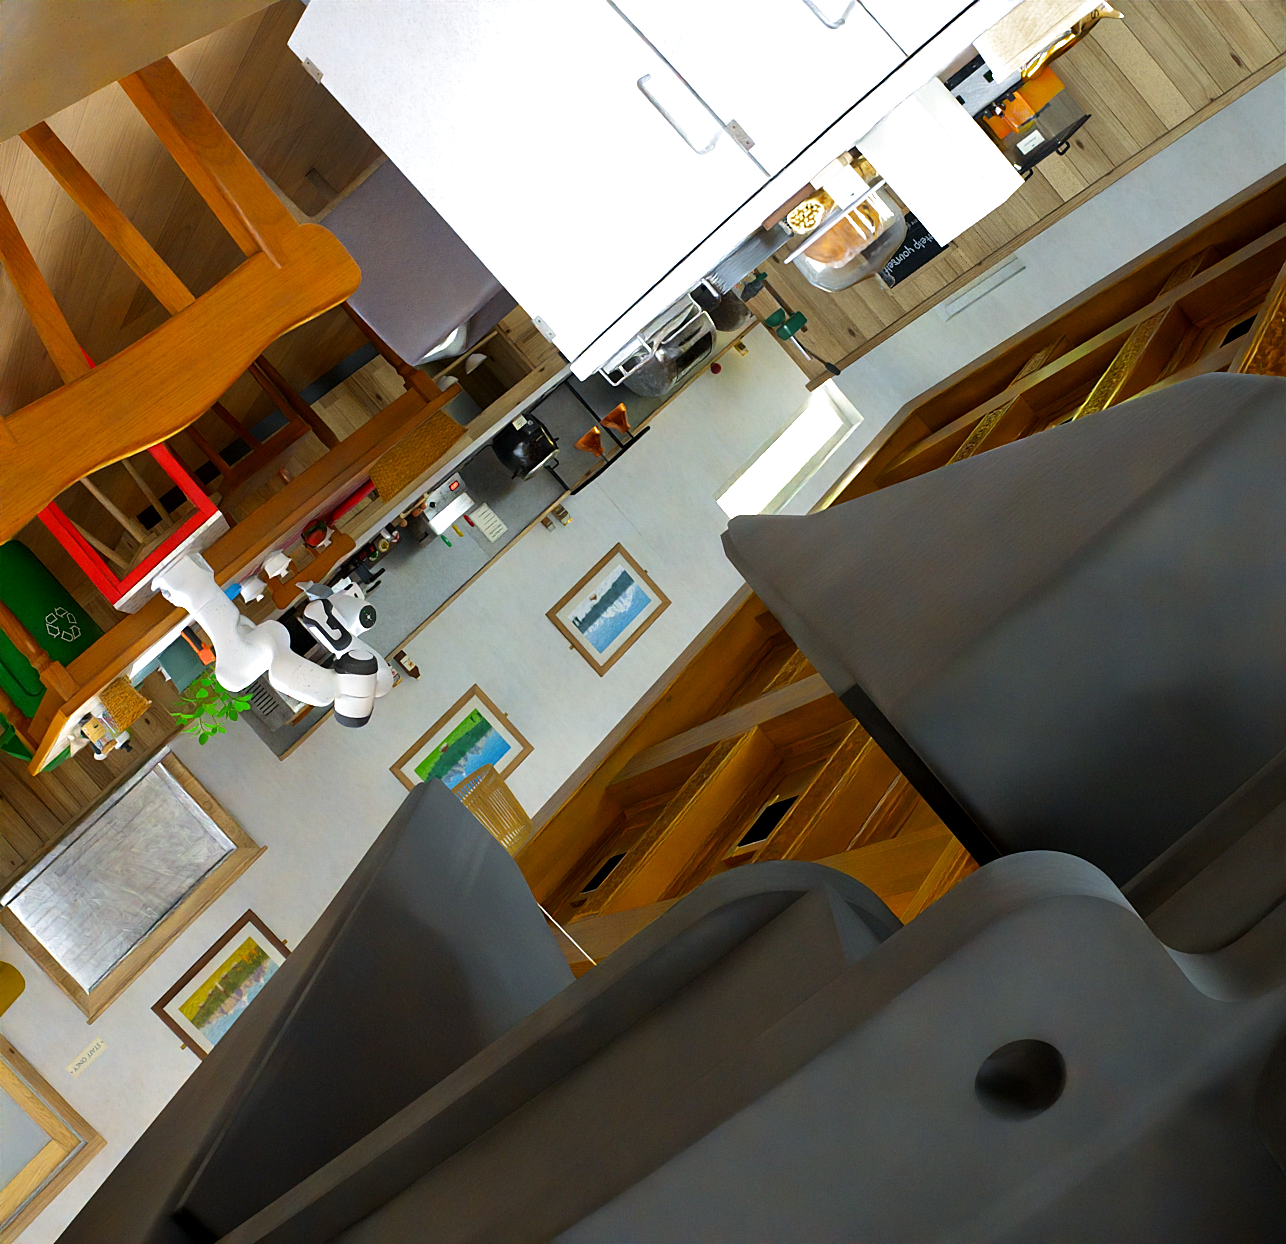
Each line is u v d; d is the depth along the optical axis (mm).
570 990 51
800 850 4917
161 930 6608
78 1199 5971
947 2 1858
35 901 6484
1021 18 1861
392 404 4732
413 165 2713
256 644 3842
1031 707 51
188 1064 6475
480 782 4647
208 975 6665
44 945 6297
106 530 6277
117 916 6679
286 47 2965
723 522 9231
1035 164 4384
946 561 63
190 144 1122
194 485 3673
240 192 1145
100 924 6619
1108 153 4652
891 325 5697
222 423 6333
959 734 51
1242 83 4150
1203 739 51
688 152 2308
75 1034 6235
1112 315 8609
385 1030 93
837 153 2137
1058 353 8806
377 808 7423
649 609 8707
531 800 7907
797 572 85
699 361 9141
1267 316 5153
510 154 2546
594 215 2524
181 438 5888
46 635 4779
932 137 2100
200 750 7017
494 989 111
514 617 8215
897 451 9867
